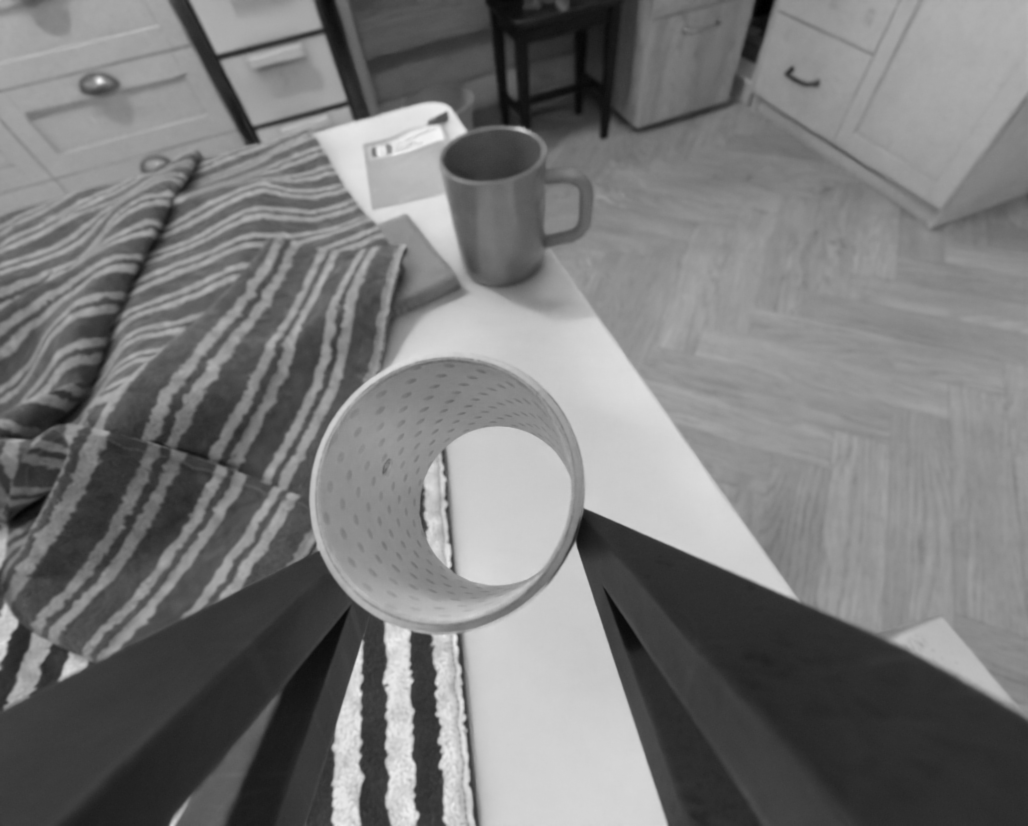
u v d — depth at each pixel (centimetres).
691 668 5.1
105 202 52.8
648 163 178.9
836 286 136.7
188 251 43.2
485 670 25.0
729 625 5.2
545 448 32.0
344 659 8.1
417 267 41.5
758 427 114.4
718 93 187.8
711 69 179.1
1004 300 128.5
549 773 22.4
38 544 26.8
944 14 123.7
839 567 95.6
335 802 22.2
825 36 152.9
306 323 36.7
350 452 8.5
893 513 100.4
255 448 32.2
